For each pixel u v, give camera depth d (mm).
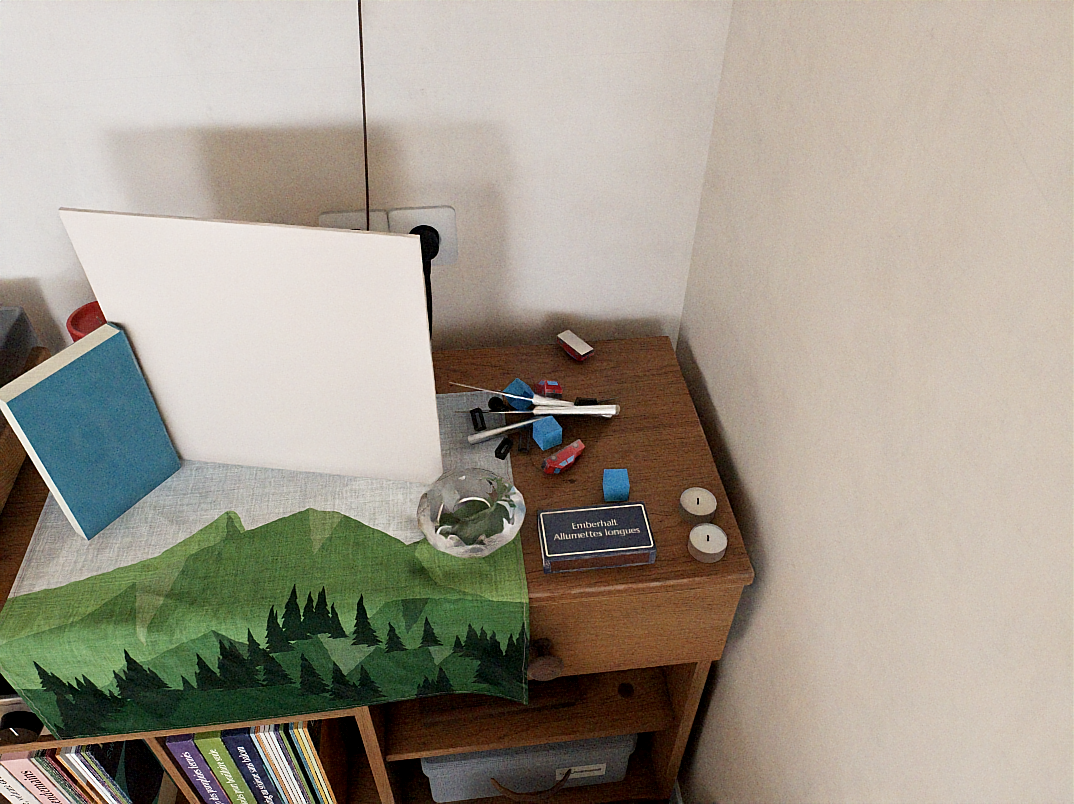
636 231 1048
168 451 899
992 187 478
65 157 895
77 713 847
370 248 705
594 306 1123
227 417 875
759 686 943
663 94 928
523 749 1187
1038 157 439
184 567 831
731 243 926
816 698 785
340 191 961
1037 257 446
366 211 970
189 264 740
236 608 794
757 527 911
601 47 883
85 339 779
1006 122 462
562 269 1074
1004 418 483
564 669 934
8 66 825
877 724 667
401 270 717
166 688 834
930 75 530
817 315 721
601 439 966
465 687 911
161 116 877
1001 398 484
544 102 917
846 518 694
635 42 884
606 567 837
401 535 863
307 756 1083
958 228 513
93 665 792
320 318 766
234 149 912
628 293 1114
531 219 1018
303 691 871
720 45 897
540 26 861
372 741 1042
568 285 1093
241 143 908
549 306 1113
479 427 961
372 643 825
